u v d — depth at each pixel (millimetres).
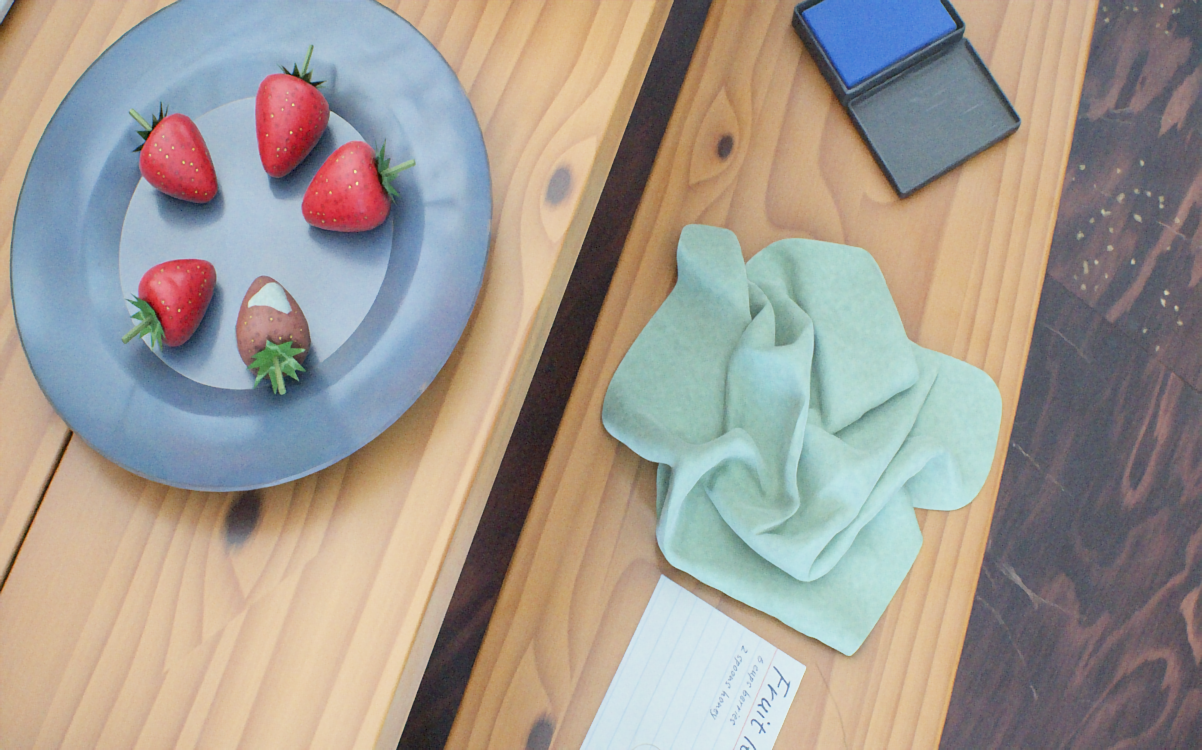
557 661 799
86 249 530
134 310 529
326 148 557
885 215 912
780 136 932
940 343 880
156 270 507
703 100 940
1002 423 861
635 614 810
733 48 956
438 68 556
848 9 954
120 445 494
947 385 868
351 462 516
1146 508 1330
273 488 511
